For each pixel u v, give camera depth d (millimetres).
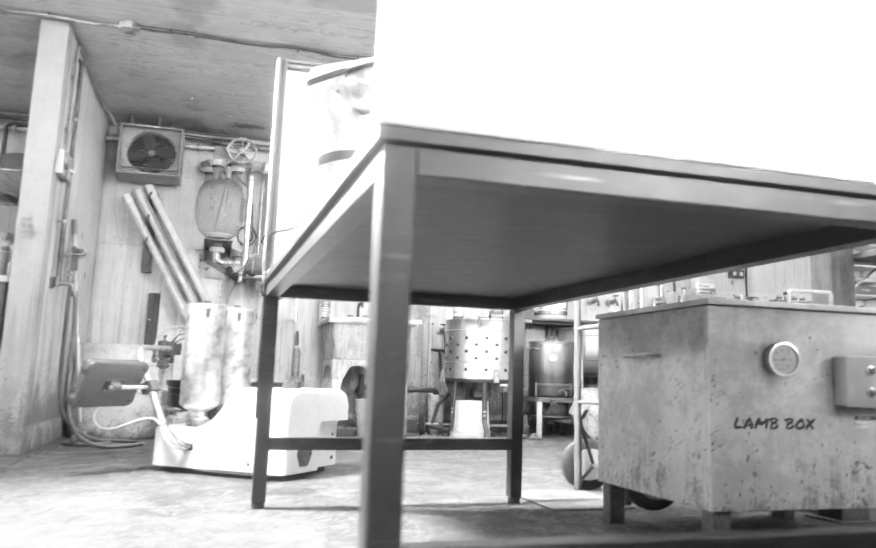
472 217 1326
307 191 2509
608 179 993
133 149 5456
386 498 855
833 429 1865
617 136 988
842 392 1851
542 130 957
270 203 2439
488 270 1960
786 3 1100
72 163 4005
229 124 5405
